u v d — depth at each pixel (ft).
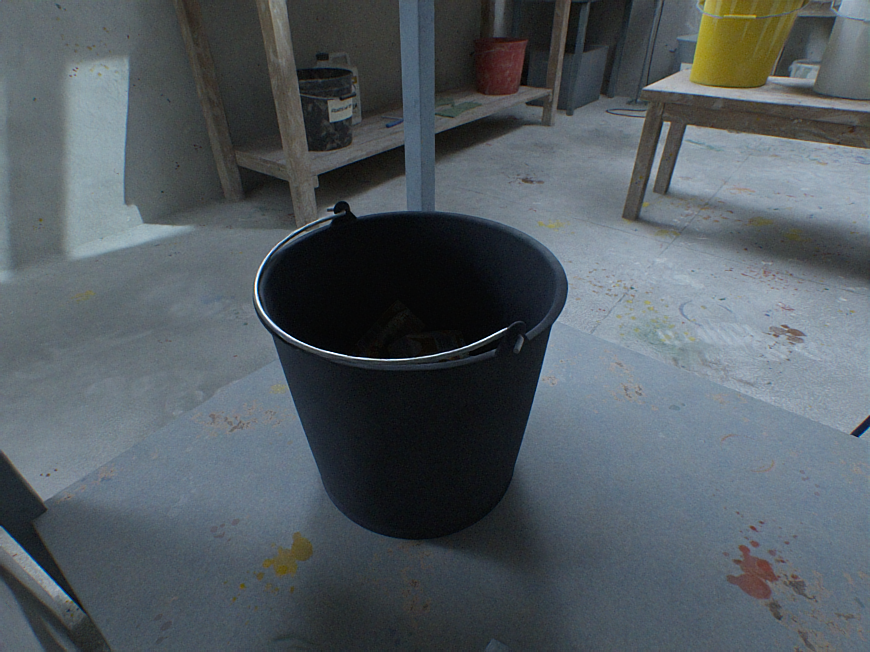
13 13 4.453
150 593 1.617
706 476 1.945
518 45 8.167
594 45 10.774
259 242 5.516
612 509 1.837
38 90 4.781
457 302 2.096
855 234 5.403
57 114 4.962
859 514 1.797
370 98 8.058
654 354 3.792
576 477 1.957
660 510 1.828
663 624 1.509
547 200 6.350
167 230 5.838
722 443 2.079
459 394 1.279
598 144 8.352
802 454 2.023
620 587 1.603
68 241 5.454
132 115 5.480
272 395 2.376
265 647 1.480
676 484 1.919
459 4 8.841
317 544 1.748
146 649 1.482
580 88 10.292
